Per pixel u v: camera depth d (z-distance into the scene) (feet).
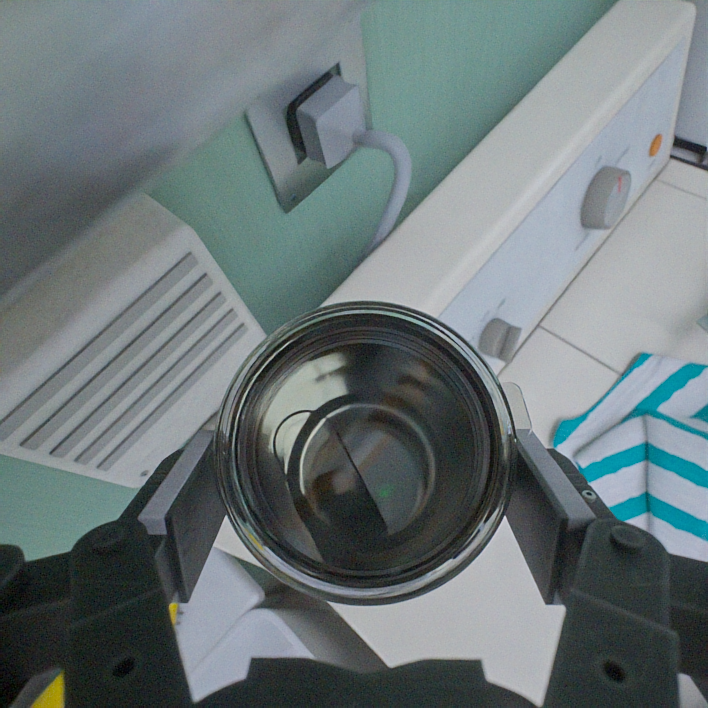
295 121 1.061
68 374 0.671
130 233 0.712
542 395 1.563
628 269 1.722
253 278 1.313
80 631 0.183
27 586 0.245
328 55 1.036
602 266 1.744
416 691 0.178
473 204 1.280
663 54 1.480
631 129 1.534
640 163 1.706
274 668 0.190
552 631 1.272
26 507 1.146
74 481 1.224
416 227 1.275
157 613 0.190
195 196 1.000
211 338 0.876
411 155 1.581
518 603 1.312
